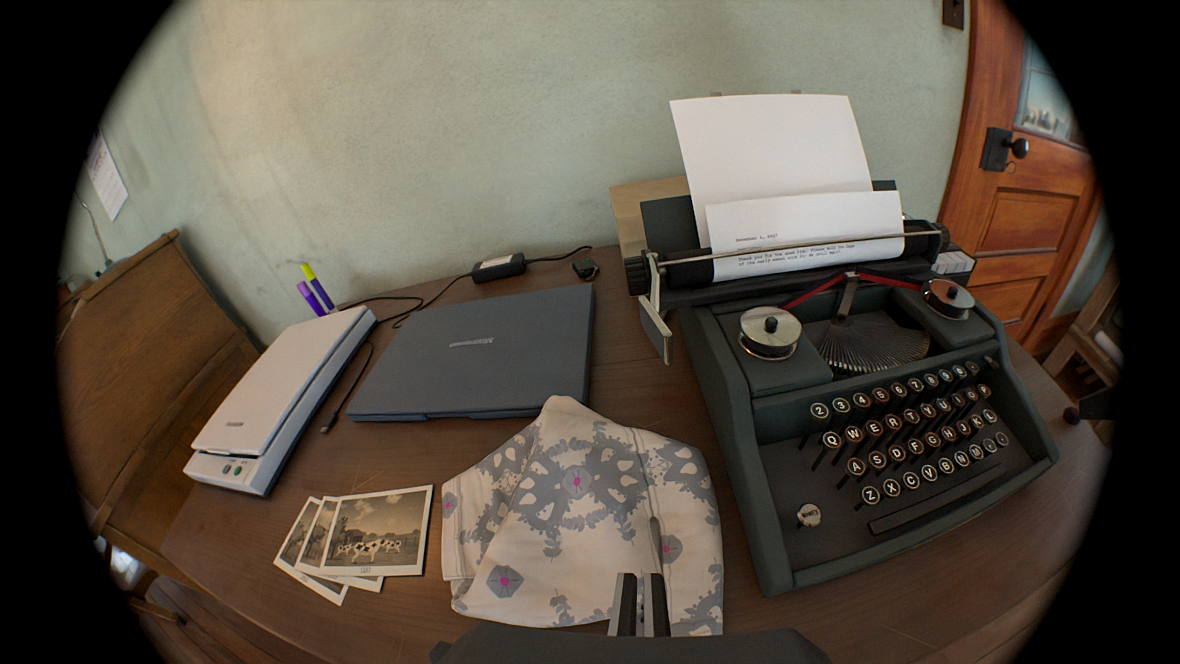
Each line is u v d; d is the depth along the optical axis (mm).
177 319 565
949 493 153
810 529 188
